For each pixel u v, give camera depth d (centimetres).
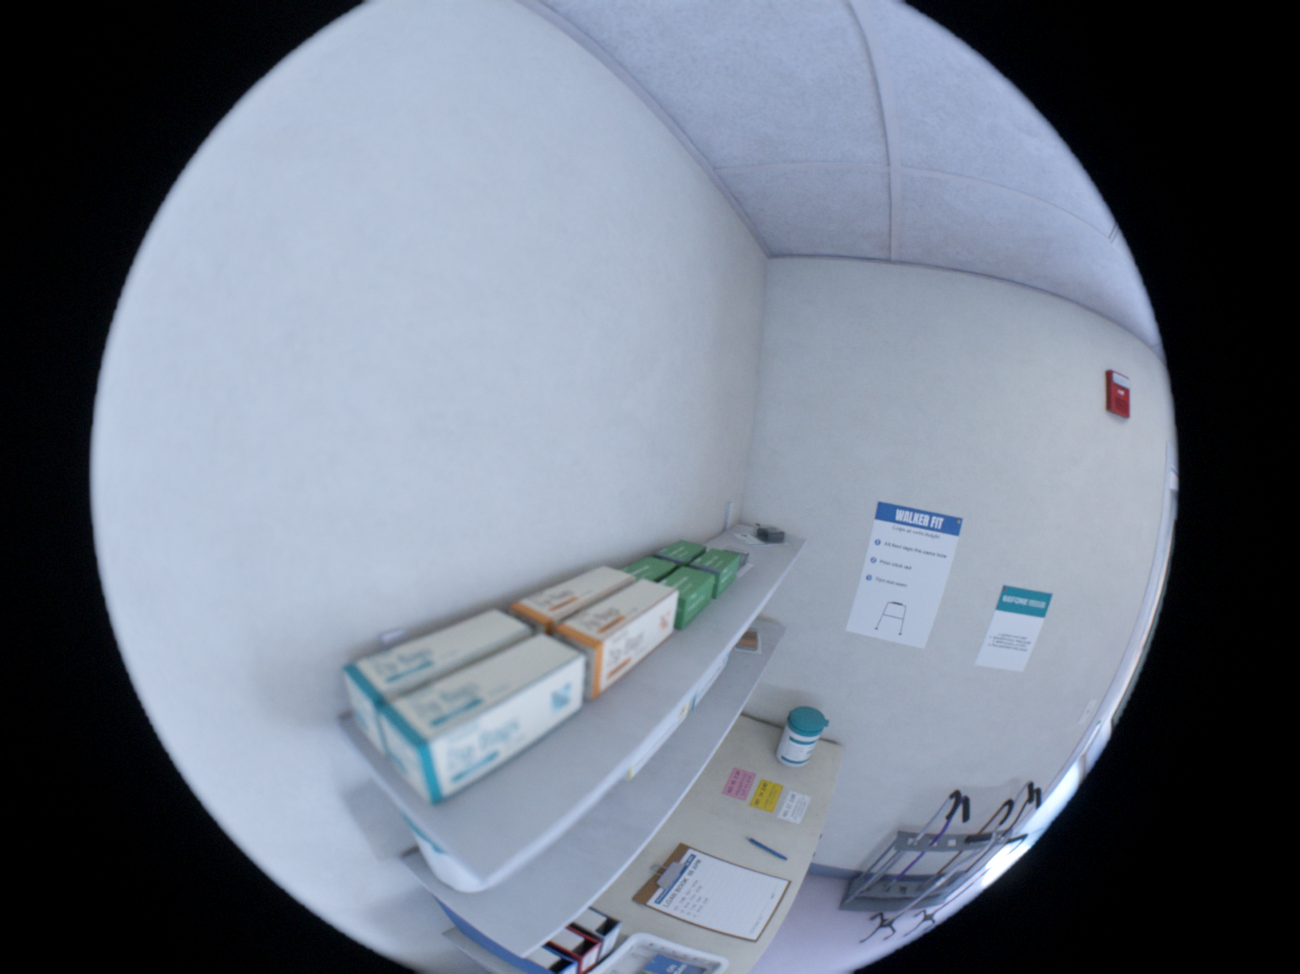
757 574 88.6
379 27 16.1
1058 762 64.2
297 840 22.0
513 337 45.9
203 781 12.6
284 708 26.1
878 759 112.5
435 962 32.2
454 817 24.0
